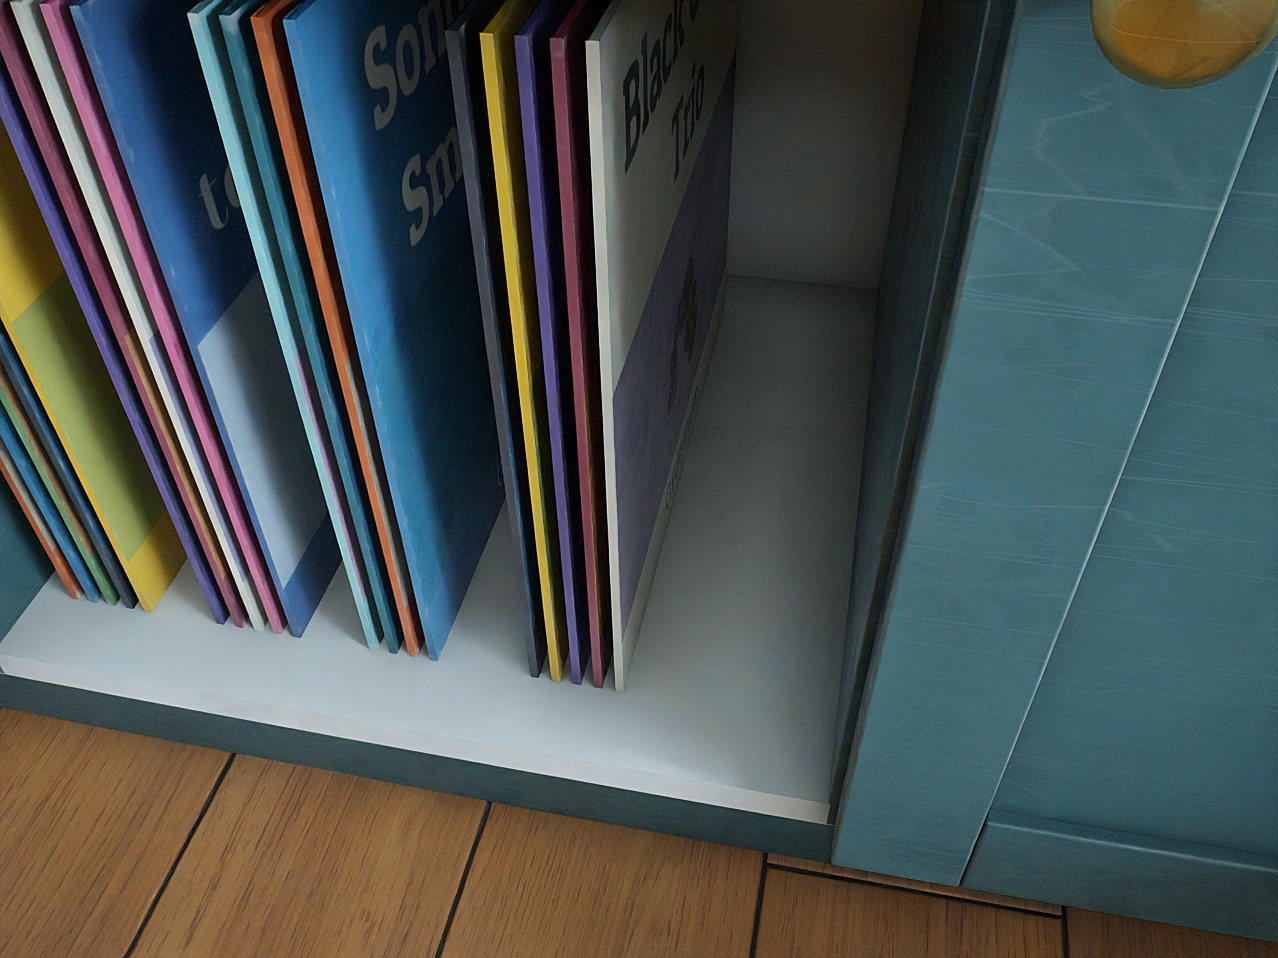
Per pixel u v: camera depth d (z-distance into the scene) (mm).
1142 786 414
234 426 470
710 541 605
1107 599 352
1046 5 229
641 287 437
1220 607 344
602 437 455
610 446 426
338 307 412
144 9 374
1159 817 425
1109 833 436
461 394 531
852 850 474
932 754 415
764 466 647
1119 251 263
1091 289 272
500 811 610
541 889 578
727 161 662
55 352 475
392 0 397
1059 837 437
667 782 506
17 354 468
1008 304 279
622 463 448
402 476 470
